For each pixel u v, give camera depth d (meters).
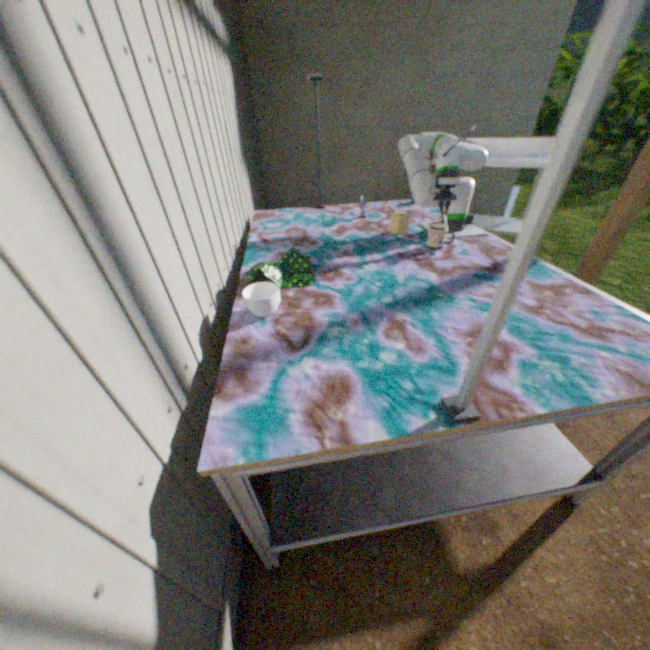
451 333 0.827
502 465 1.027
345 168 3.400
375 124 3.175
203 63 1.190
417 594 0.928
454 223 1.488
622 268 2.808
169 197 0.736
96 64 0.494
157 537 0.529
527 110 3.292
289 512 0.927
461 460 1.047
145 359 0.551
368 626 0.873
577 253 3.062
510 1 2.725
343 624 0.879
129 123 0.581
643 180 1.342
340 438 0.568
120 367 0.475
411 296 1.003
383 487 0.980
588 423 1.410
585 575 0.952
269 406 0.637
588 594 0.915
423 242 1.422
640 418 1.423
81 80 0.442
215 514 0.807
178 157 0.826
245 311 0.960
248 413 0.624
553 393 0.640
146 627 0.472
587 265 1.643
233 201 1.516
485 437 1.117
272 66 2.775
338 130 3.162
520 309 0.915
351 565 0.994
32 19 0.372
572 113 0.302
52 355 0.350
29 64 0.361
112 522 0.411
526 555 1.000
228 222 1.379
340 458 0.600
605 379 0.668
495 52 2.939
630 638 0.836
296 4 2.550
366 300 0.991
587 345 0.766
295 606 0.915
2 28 0.329
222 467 0.530
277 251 1.390
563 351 0.750
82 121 0.445
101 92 0.500
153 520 0.522
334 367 0.730
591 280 1.666
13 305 0.309
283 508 0.937
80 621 0.351
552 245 3.265
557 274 1.100
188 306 0.786
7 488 0.284
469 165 1.287
